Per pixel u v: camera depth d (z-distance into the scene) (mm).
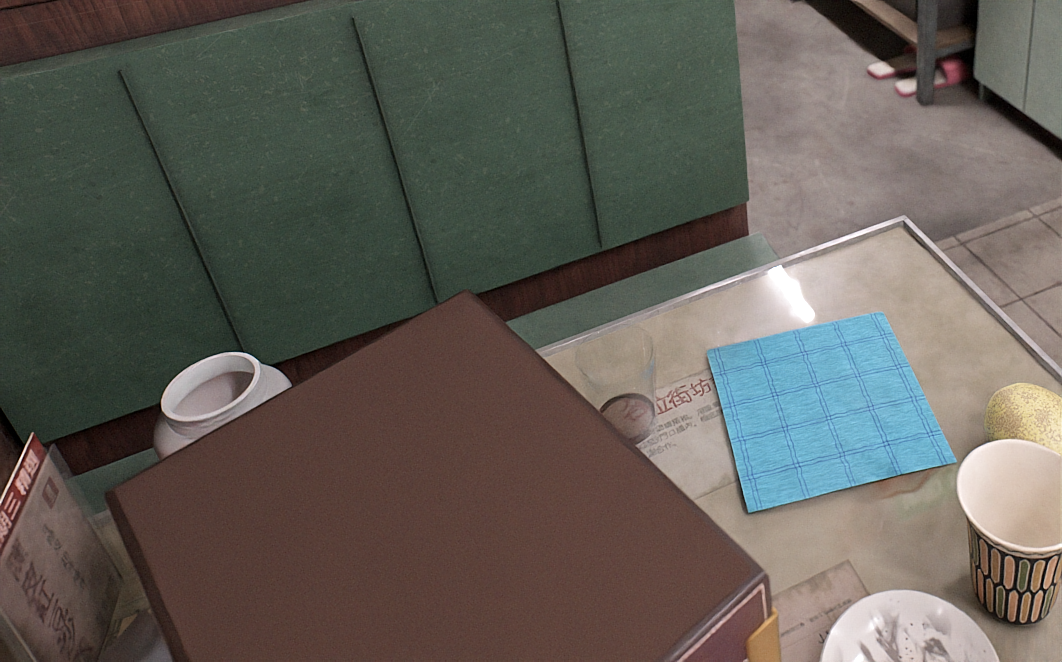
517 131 1368
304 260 1322
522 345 750
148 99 1154
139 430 1383
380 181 1316
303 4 1206
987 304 1028
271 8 1206
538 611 572
